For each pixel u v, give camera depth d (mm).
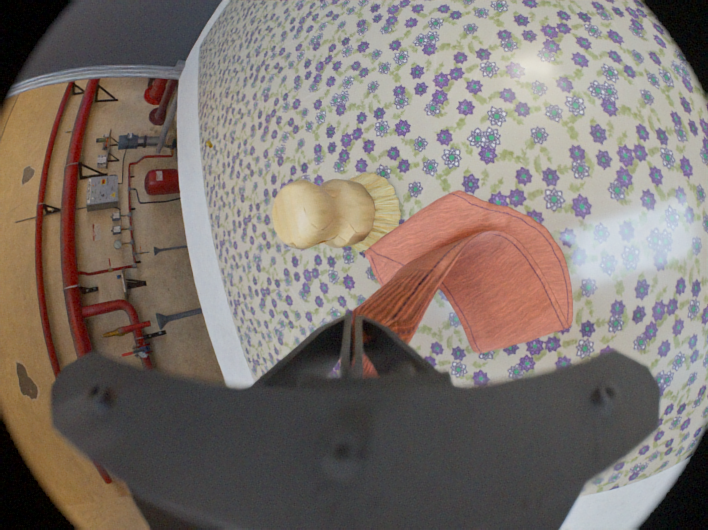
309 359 85
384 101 196
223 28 376
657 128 71
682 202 69
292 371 79
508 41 124
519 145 141
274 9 268
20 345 996
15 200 1117
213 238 432
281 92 273
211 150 409
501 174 153
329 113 233
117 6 208
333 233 177
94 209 2109
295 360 79
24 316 1146
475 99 152
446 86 163
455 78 157
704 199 52
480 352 169
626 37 59
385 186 199
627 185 99
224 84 367
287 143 276
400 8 165
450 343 193
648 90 66
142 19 308
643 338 97
